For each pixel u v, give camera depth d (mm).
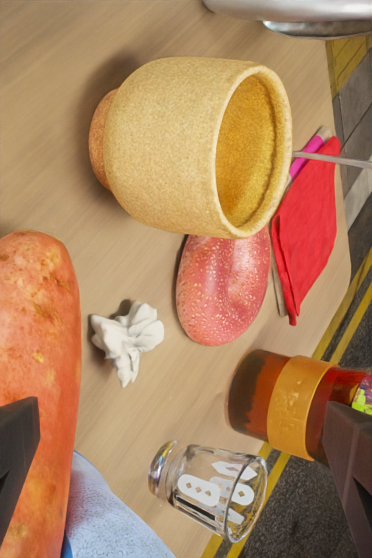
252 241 449
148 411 425
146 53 359
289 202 503
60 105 315
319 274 603
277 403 483
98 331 357
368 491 119
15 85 292
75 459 324
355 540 127
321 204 565
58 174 322
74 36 314
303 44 505
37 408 142
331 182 574
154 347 417
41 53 300
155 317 372
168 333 427
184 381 454
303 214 539
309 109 534
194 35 391
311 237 560
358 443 124
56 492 231
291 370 491
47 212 321
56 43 306
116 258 370
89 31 322
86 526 243
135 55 352
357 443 124
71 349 257
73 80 319
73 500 259
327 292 639
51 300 256
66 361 252
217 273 412
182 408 458
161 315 417
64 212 330
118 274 374
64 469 239
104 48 332
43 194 317
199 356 464
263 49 458
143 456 430
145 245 390
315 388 476
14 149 298
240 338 510
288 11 364
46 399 238
